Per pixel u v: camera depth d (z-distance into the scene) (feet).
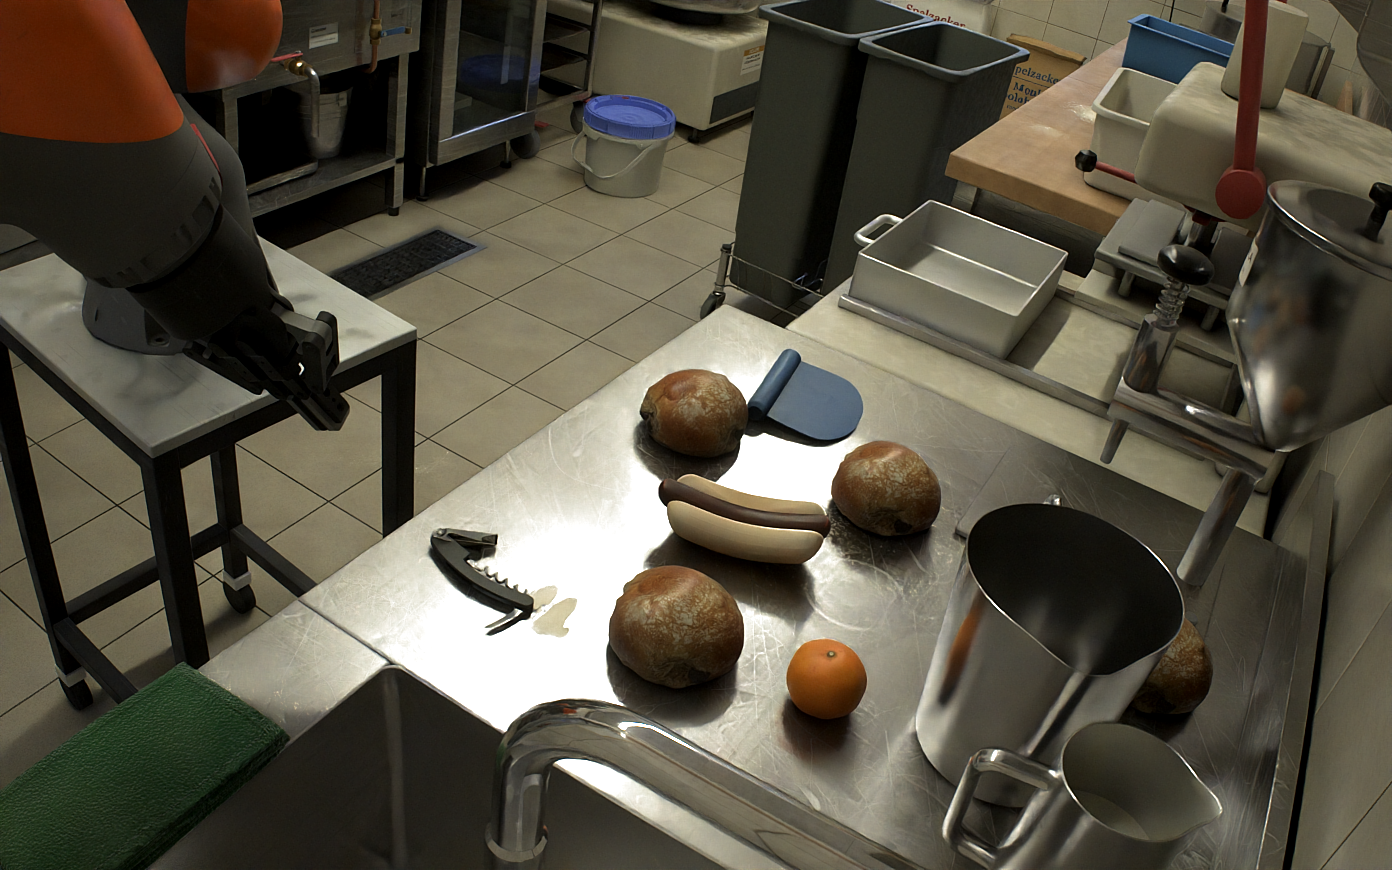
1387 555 2.545
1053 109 7.771
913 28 9.049
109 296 3.902
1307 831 2.168
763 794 1.112
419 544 2.960
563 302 10.077
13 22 1.493
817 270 9.979
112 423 3.652
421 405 8.396
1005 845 2.168
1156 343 3.076
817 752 2.599
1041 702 2.255
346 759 2.580
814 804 2.469
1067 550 2.672
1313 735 2.486
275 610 6.415
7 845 1.922
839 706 2.613
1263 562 3.542
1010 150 6.736
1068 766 2.184
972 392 4.813
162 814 2.066
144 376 3.834
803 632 2.934
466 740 2.581
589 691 2.640
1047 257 5.727
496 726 2.503
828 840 1.078
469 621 2.760
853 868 1.060
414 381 4.547
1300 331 2.655
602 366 9.286
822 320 5.127
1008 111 13.411
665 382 3.525
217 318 2.024
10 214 1.699
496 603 2.830
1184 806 2.047
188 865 2.163
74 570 6.334
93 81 1.621
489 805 2.650
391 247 10.422
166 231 1.845
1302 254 2.608
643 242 11.391
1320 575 2.961
